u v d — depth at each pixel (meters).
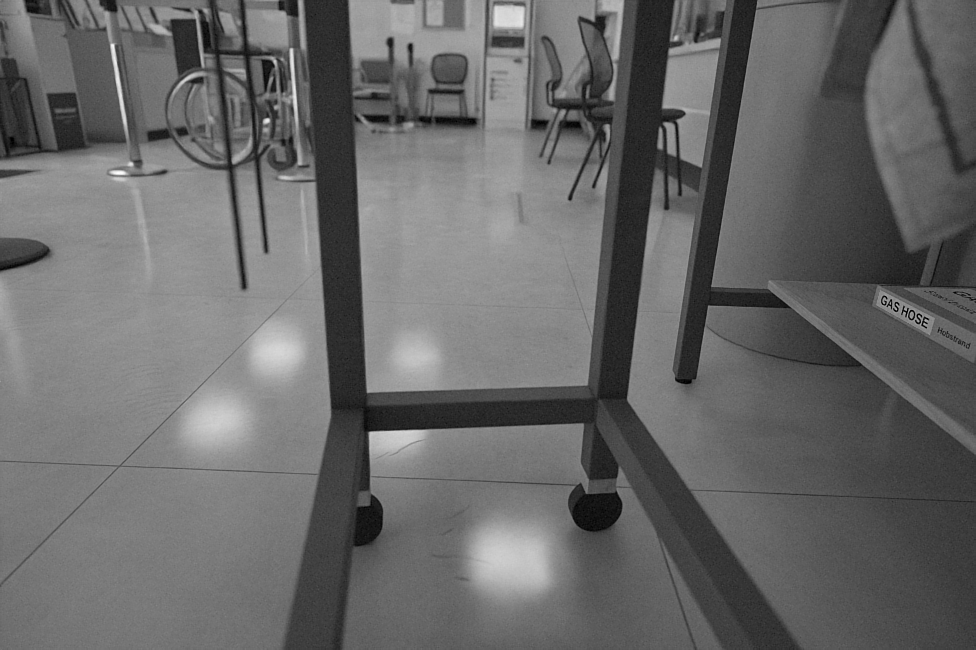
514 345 1.457
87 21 5.020
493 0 7.611
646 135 0.666
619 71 0.669
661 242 2.449
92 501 0.891
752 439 1.096
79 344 1.397
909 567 0.811
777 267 1.379
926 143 0.403
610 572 0.789
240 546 0.815
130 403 1.156
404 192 3.361
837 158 1.257
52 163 4.029
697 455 1.044
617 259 0.712
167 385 1.226
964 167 0.403
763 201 1.373
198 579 0.760
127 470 0.963
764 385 1.296
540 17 8.002
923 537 0.866
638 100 0.652
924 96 0.396
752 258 1.420
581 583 0.770
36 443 1.025
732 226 1.466
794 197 1.320
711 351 1.455
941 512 0.919
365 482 0.776
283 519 0.866
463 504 0.907
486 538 0.841
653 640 0.694
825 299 1.134
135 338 1.437
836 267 1.322
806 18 1.230
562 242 2.406
